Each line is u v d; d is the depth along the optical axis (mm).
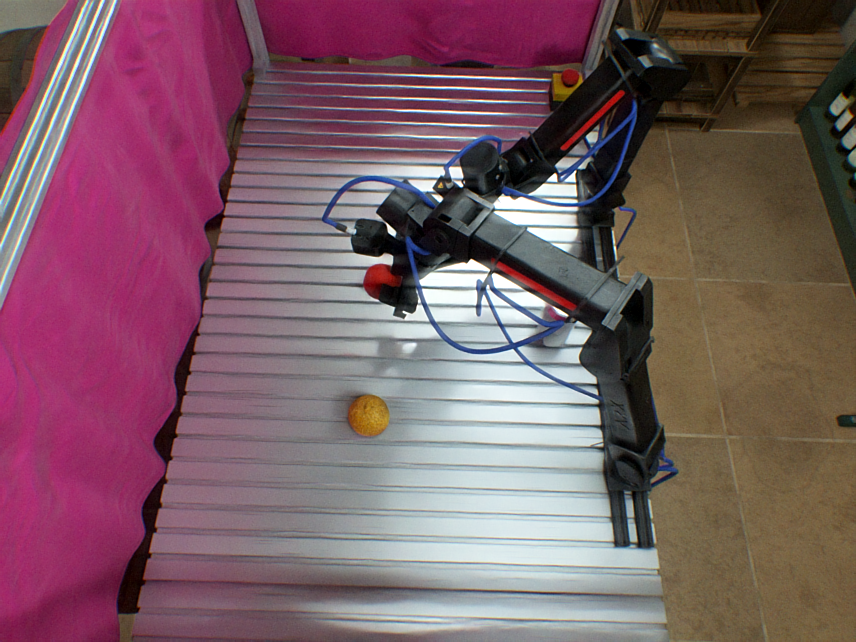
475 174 916
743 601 1708
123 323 903
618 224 2295
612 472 990
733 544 1777
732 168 2430
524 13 1341
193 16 1138
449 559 959
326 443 1041
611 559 963
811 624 1685
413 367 1108
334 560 967
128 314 915
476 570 953
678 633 1669
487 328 1146
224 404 1070
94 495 840
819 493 1849
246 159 1333
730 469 1877
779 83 2578
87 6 719
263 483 1020
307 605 926
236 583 949
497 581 946
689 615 1690
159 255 971
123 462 886
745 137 2507
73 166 740
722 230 2291
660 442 896
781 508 1826
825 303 2153
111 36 844
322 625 914
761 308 2140
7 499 646
